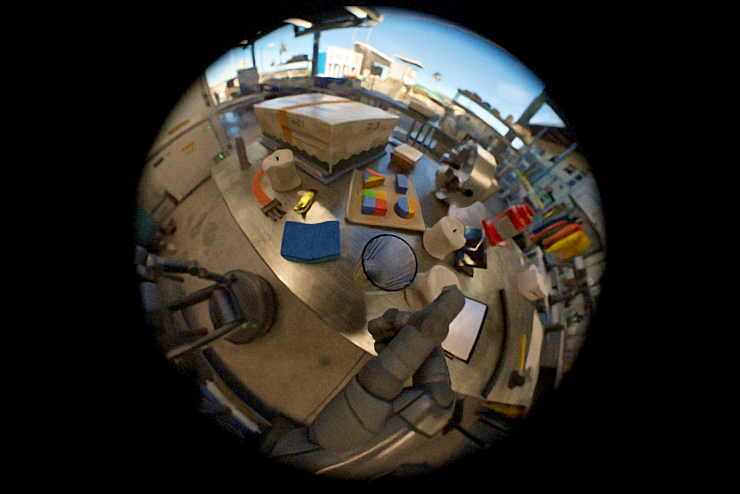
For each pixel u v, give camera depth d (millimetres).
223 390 275
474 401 674
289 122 201
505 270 338
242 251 911
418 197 350
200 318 539
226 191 219
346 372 741
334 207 269
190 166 701
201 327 511
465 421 533
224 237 896
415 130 3547
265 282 765
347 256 232
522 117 672
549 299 595
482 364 185
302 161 280
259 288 652
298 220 237
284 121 204
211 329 550
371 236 260
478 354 196
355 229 258
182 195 772
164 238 566
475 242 275
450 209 371
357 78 2079
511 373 173
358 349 843
